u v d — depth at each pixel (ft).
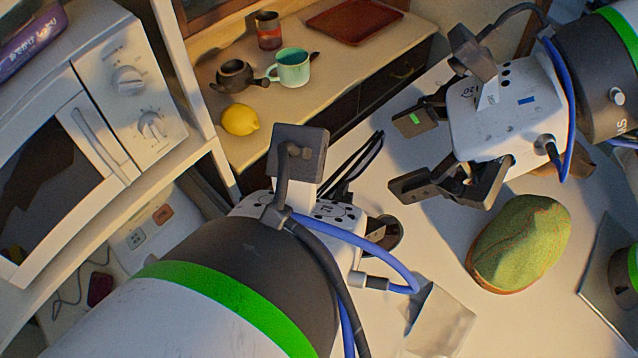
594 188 2.108
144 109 1.442
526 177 2.166
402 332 1.658
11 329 1.175
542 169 2.147
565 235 1.381
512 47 2.911
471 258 1.780
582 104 0.592
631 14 0.411
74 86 1.050
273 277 0.417
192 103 1.584
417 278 1.817
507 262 1.526
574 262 1.798
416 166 2.216
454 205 2.057
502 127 0.696
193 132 1.888
